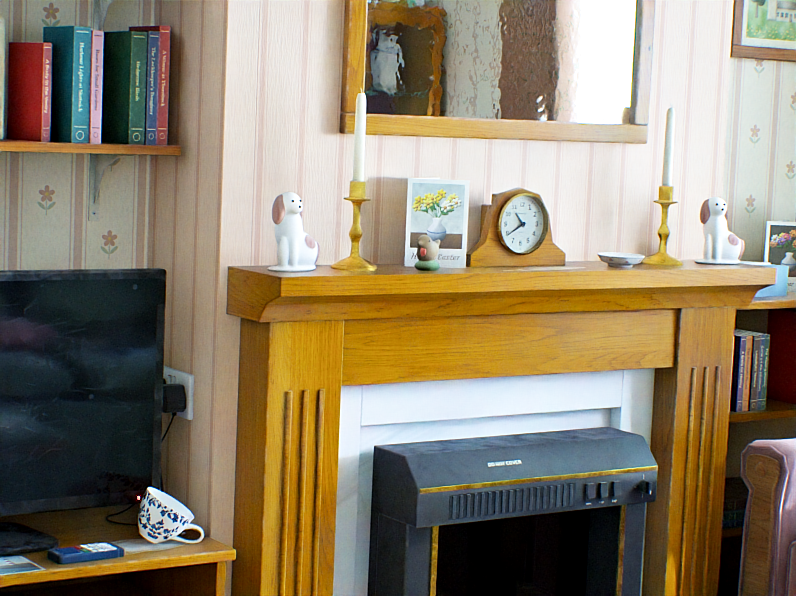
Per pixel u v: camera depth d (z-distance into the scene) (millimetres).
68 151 3272
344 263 3378
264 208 3383
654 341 3820
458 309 3491
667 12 3877
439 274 3377
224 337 3366
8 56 3387
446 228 3514
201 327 3409
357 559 3574
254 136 3354
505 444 3595
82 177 3497
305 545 3380
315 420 3362
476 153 3639
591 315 3716
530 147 3713
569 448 3644
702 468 3925
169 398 3427
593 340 3727
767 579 3925
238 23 3310
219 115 3331
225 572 3424
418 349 3486
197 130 3405
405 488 3433
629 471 3685
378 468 3510
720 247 3870
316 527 3383
